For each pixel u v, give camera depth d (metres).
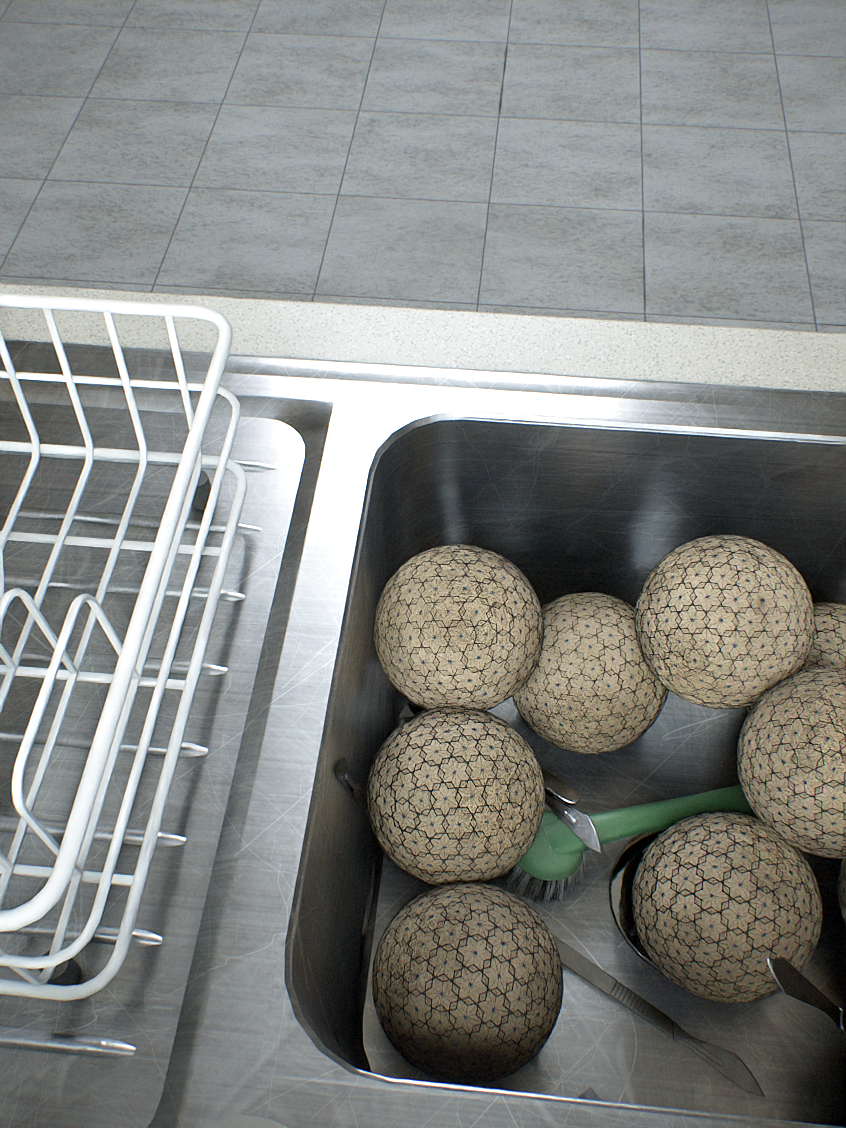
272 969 0.466
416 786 0.583
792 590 0.604
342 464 0.632
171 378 0.675
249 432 0.656
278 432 0.656
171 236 2.198
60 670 0.535
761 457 0.655
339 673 0.554
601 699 0.645
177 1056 0.450
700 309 2.052
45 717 0.545
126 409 0.669
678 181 2.283
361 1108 0.434
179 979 0.470
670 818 0.650
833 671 0.587
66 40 2.640
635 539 0.719
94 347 0.689
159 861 0.501
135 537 0.611
